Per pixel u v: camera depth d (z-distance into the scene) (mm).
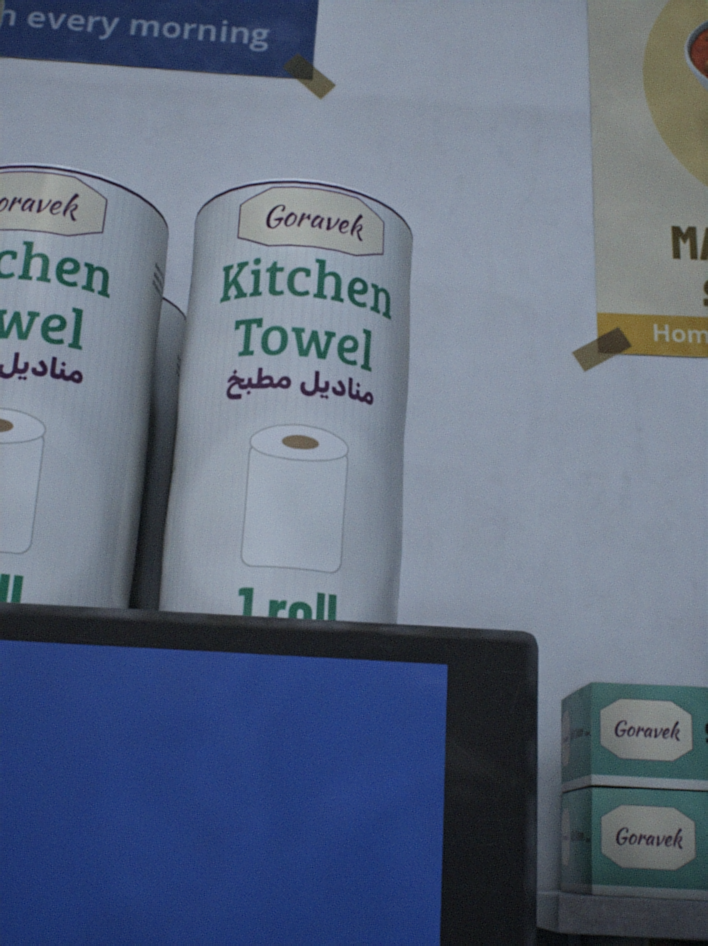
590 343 1265
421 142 1324
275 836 453
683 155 1329
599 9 1379
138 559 697
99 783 456
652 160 1326
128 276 617
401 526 609
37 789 454
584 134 1334
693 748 922
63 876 446
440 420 1235
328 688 469
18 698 464
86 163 1302
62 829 451
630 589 1193
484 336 1263
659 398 1250
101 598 575
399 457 610
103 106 1322
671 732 925
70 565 564
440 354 1255
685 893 893
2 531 554
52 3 1354
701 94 1352
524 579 1192
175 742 461
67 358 584
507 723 468
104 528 582
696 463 1232
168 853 450
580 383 1252
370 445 586
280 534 558
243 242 605
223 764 459
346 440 578
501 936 446
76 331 589
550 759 1144
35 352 580
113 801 454
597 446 1233
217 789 457
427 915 447
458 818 458
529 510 1212
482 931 447
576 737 971
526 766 464
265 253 599
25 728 461
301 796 457
